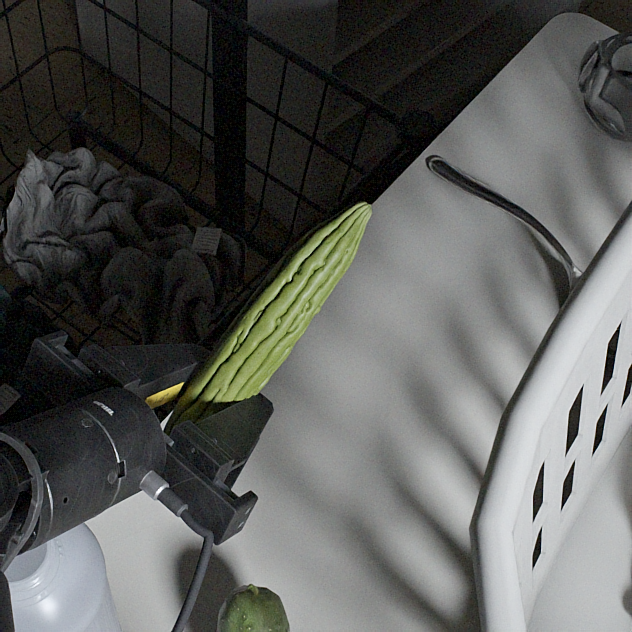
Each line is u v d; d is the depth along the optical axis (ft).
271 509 2.833
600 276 2.138
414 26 6.319
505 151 3.467
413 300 3.172
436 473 2.907
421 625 2.703
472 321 3.147
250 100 4.594
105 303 4.604
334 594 2.731
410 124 4.098
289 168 6.307
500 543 1.856
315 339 3.091
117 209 4.717
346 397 3.005
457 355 3.089
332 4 5.195
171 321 4.593
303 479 2.879
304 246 2.175
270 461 2.900
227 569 2.749
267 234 6.728
